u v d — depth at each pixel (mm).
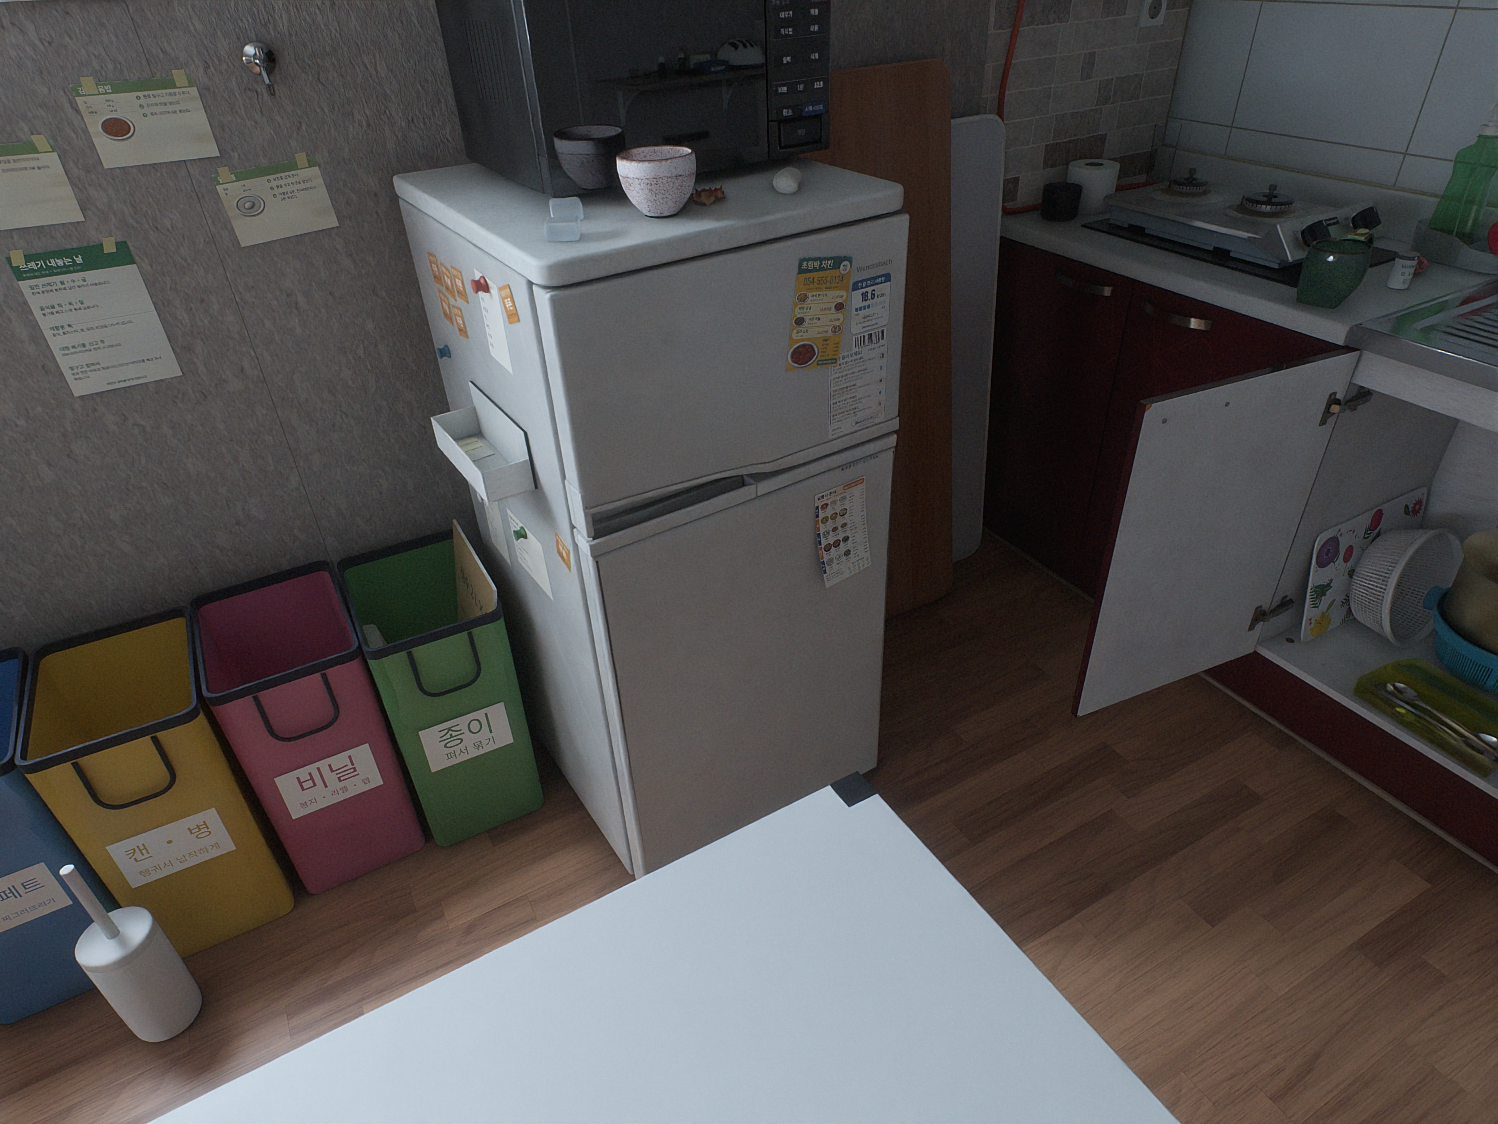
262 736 1500
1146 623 1725
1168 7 2136
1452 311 1585
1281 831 1768
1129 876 1696
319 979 1585
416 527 1838
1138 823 1793
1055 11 1992
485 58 1207
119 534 1578
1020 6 1901
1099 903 1652
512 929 1649
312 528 1736
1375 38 1865
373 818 1698
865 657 1676
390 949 1626
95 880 1502
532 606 1613
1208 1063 1422
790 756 1689
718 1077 531
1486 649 1738
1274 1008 1489
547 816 1855
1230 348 1756
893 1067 532
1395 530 1902
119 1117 1415
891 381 1388
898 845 658
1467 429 1880
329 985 1575
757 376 1243
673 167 1097
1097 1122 505
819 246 1202
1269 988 1516
